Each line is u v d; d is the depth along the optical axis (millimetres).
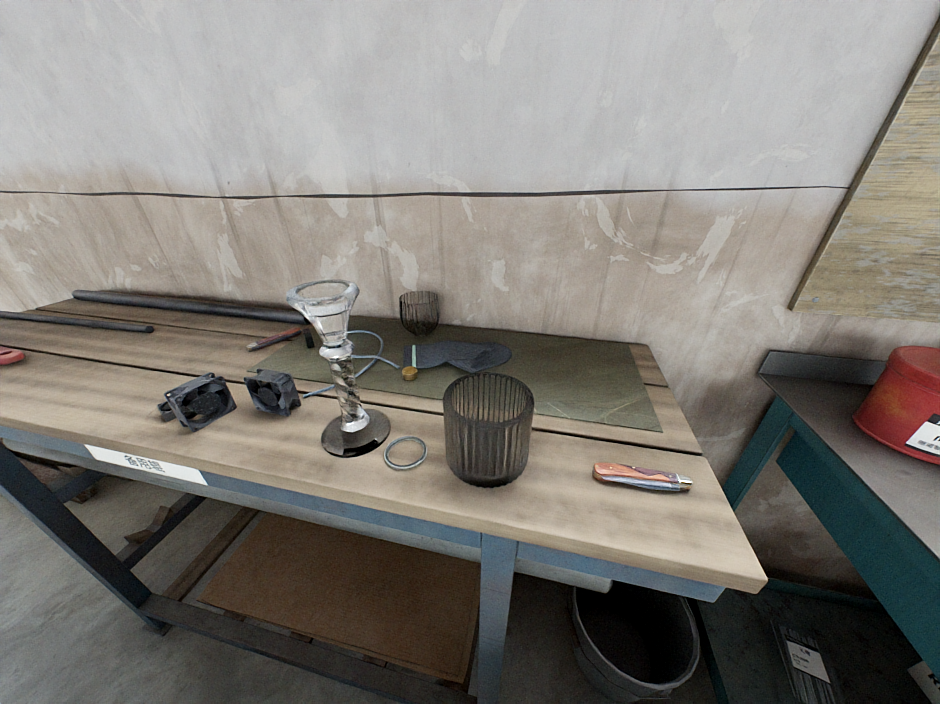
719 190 520
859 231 495
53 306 824
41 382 536
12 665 889
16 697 835
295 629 843
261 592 913
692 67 460
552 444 421
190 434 434
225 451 408
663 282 606
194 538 1194
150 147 700
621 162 531
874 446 467
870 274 518
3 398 499
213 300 877
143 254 852
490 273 671
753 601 849
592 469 386
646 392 516
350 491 360
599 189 556
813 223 515
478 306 713
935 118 422
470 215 624
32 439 491
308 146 627
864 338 578
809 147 473
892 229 485
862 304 540
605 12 452
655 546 308
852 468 433
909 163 448
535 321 701
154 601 901
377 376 552
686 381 692
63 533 725
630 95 489
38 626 964
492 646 491
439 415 470
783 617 819
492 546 359
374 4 502
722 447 752
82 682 860
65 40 630
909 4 393
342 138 607
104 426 446
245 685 856
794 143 475
